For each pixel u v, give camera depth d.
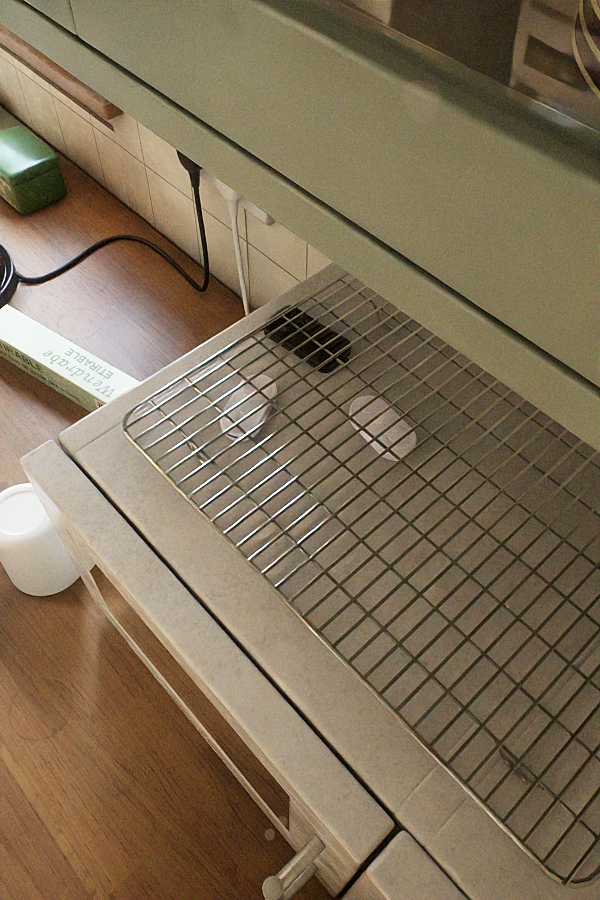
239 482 0.492
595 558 0.481
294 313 0.594
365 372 0.572
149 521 0.493
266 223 0.831
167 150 0.930
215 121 0.249
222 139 0.254
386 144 0.195
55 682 0.697
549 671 0.437
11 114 1.291
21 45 1.019
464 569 0.458
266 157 0.239
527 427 0.543
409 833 0.391
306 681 0.432
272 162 0.238
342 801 0.396
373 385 0.565
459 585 0.449
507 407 0.554
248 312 0.947
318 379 0.568
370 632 0.450
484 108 0.172
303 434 0.515
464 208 0.187
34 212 1.105
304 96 0.208
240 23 0.212
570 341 0.185
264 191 0.250
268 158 0.238
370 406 0.540
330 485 0.511
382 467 0.521
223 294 1.008
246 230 0.894
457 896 0.372
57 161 1.079
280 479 0.514
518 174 0.169
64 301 0.996
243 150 0.250
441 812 0.392
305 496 0.506
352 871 0.416
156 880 0.604
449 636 0.449
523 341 0.200
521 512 0.501
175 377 0.567
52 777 0.648
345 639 0.447
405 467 0.521
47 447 0.529
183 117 0.263
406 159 0.192
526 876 0.375
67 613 0.737
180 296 1.004
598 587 0.470
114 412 0.546
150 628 0.489
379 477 0.495
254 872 0.608
